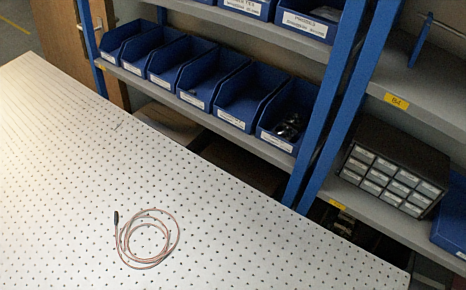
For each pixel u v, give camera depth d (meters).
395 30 0.763
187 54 1.120
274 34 0.576
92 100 0.991
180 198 0.747
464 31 0.674
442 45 0.742
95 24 1.172
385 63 0.584
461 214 0.745
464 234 0.694
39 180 0.724
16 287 0.506
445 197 0.789
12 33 3.305
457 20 0.670
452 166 0.897
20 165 0.749
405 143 0.725
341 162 0.778
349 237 1.034
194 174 0.807
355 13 0.454
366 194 0.779
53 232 0.625
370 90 0.526
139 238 0.653
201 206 0.737
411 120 0.951
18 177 0.718
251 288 0.600
